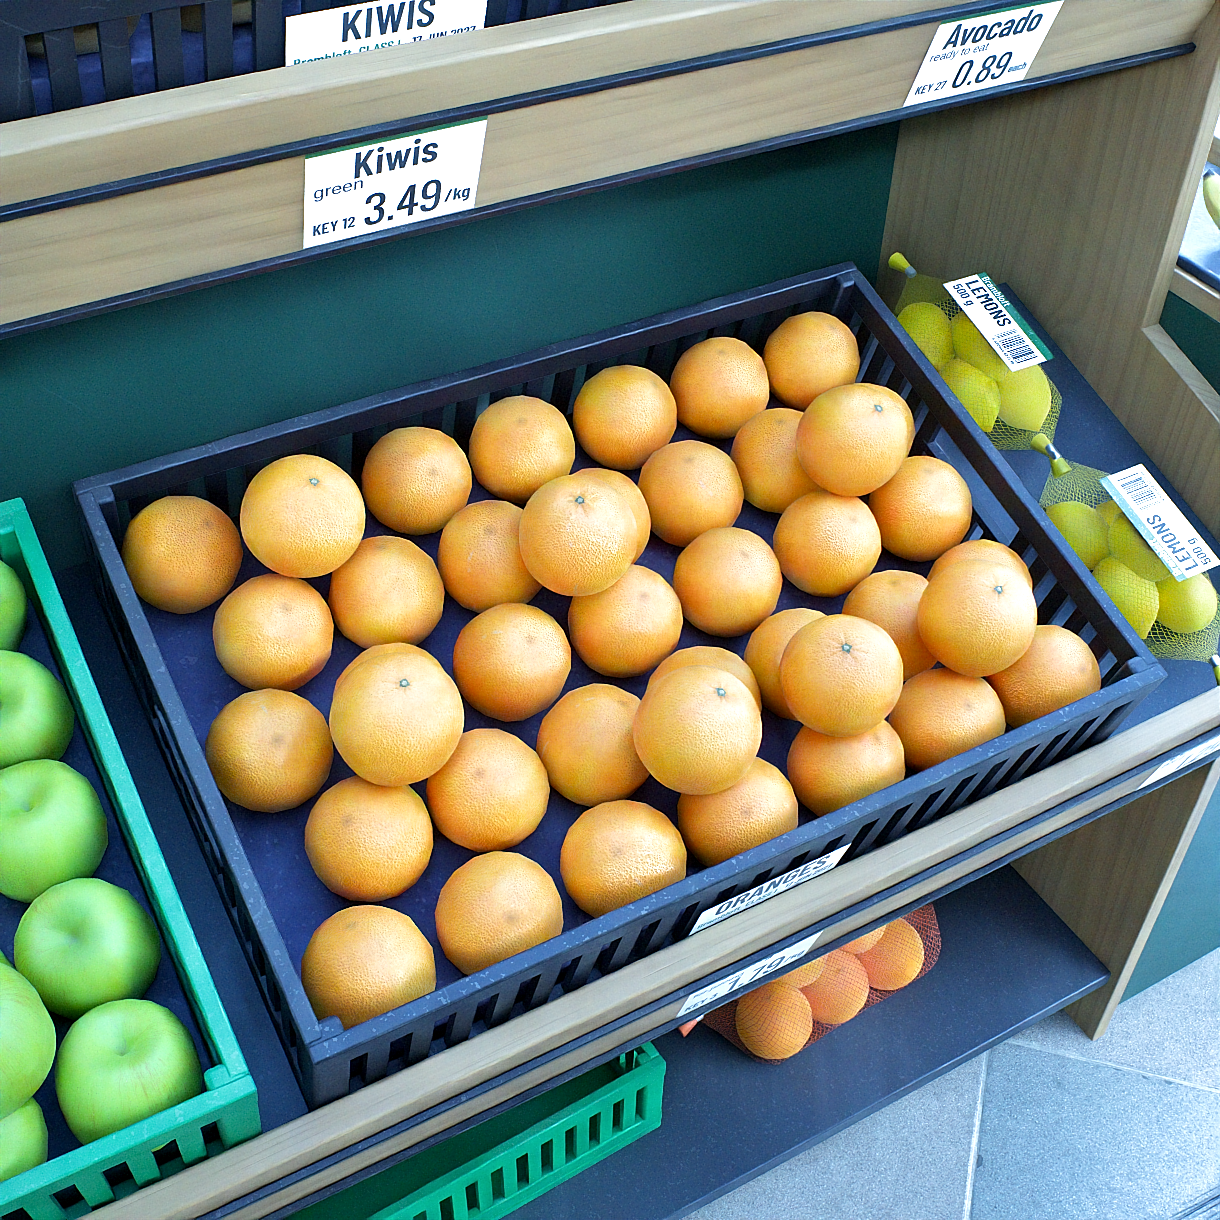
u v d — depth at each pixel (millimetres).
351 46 755
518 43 783
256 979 891
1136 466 1152
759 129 940
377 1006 804
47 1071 738
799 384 1125
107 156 713
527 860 868
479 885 843
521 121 831
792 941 963
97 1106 742
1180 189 1150
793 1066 1470
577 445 1114
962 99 1008
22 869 813
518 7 805
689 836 916
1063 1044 1628
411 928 832
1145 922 1484
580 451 1111
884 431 1000
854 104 964
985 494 1219
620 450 1063
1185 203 1161
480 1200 1307
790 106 934
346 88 749
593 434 1063
